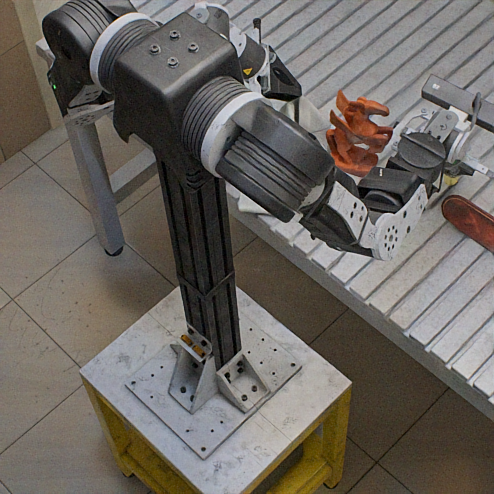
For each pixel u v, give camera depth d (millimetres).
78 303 2340
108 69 1113
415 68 1758
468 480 2039
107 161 2591
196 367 1633
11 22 2327
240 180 1006
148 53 1060
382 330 1532
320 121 1565
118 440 1914
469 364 1413
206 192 1233
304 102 1494
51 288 2368
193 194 1212
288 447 1611
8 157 2607
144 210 2491
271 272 2364
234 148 1030
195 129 1048
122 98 1106
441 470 2055
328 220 1100
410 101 1713
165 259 2401
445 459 2069
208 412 1635
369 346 2235
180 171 1114
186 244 1325
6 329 2307
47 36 1179
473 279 1496
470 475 2045
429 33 1809
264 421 1631
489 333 1440
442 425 2114
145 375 1680
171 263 2393
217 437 1608
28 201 2526
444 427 2111
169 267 2387
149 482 1930
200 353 1532
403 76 1748
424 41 1797
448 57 1771
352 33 1822
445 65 1759
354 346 2237
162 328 1744
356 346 2237
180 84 1034
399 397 2158
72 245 2439
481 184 1600
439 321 1456
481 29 1809
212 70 1053
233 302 1489
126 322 2303
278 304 2311
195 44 1057
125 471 2033
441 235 1546
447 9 1844
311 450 1938
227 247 1366
